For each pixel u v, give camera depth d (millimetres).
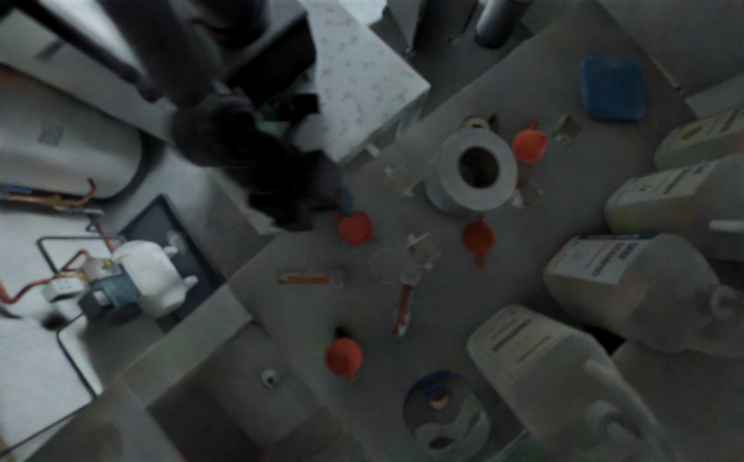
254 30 344
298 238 496
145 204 1392
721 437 230
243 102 147
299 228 243
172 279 1158
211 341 481
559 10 1174
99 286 889
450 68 1467
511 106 519
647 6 889
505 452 387
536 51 529
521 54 528
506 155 403
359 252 496
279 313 486
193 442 502
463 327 489
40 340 766
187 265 1362
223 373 640
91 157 1048
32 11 207
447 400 461
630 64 513
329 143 532
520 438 389
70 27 240
